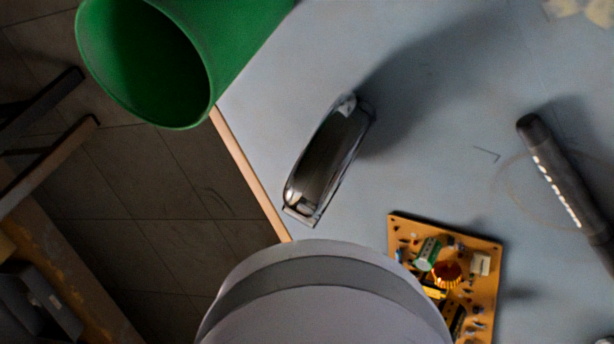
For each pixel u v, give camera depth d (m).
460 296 0.534
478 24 0.386
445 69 0.414
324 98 0.470
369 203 0.517
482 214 0.475
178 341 2.655
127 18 0.408
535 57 0.383
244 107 0.510
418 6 0.395
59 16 1.758
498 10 0.375
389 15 0.407
